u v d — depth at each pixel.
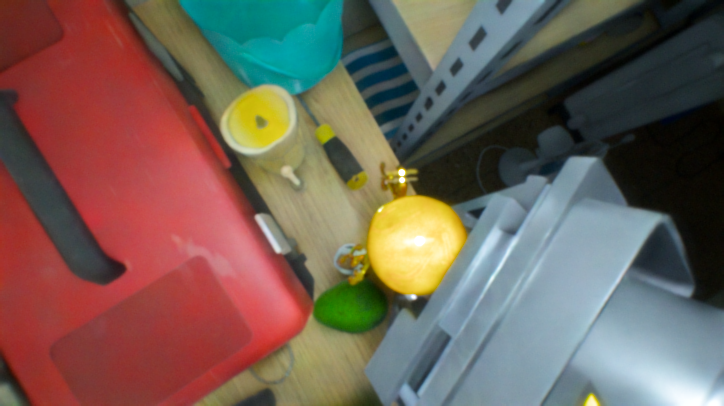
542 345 0.073
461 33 0.224
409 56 0.315
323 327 0.388
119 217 0.208
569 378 0.069
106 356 0.199
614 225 0.073
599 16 0.310
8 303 0.198
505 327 0.082
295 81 0.365
